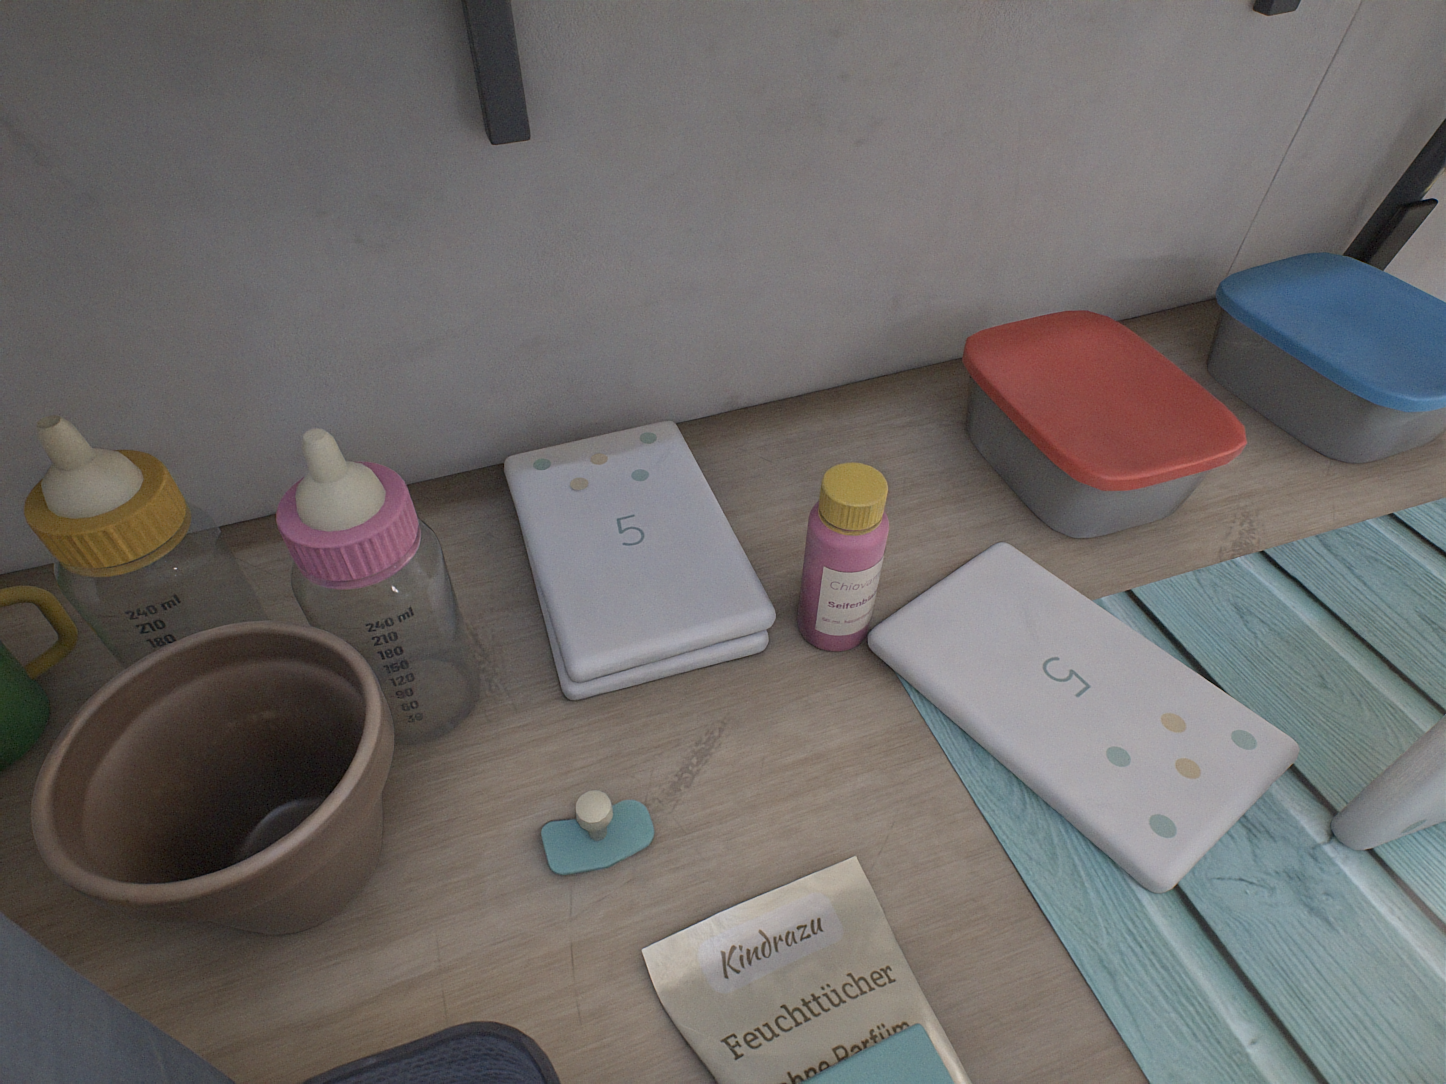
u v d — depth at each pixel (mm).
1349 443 587
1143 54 544
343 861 353
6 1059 164
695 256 535
